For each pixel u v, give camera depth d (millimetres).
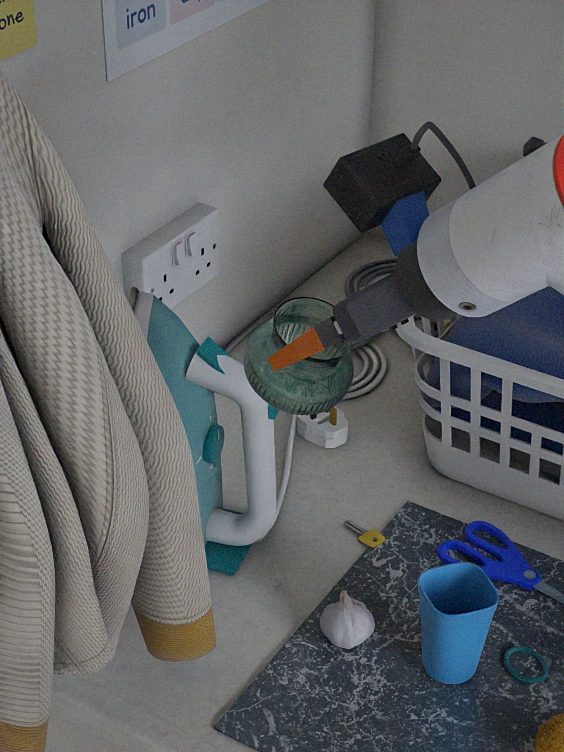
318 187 1783
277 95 1613
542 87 1690
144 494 1030
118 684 1214
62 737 1275
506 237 807
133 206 1422
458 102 1765
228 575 1336
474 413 1378
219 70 1485
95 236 1007
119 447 996
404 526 1398
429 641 1190
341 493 1447
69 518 983
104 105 1324
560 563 1353
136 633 1268
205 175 1528
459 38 1720
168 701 1198
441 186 1843
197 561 1132
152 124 1406
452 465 1448
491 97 1736
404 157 906
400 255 915
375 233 1943
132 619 1283
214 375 1239
